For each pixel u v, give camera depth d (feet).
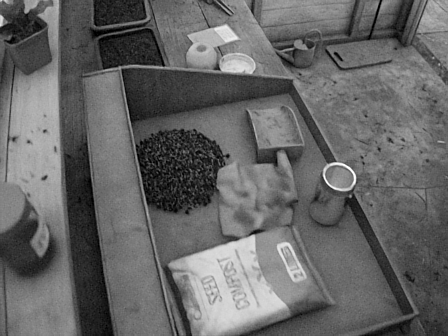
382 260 2.398
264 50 3.681
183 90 2.985
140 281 1.816
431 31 9.315
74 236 2.493
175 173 2.720
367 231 2.523
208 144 2.942
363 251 2.484
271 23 8.018
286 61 8.237
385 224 6.011
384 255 2.380
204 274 2.171
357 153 6.838
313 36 8.573
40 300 1.327
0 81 1.997
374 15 8.563
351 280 2.365
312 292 2.148
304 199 2.708
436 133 7.206
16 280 1.364
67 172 2.789
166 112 3.100
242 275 2.176
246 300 2.093
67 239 1.500
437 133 7.207
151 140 2.947
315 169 2.862
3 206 1.193
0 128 1.799
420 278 5.475
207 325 2.010
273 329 2.179
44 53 2.020
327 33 8.610
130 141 2.313
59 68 2.099
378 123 7.278
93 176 2.161
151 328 1.687
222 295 2.104
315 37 8.552
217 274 2.175
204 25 3.891
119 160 2.229
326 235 2.548
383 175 6.574
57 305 1.321
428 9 9.972
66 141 2.958
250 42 3.747
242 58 3.547
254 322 2.054
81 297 2.256
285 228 2.415
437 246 5.790
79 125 3.058
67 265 1.416
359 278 2.374
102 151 2.262
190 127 3.057
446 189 6.438
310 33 8.483
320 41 7.980
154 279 1.826
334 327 2.189
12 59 2.032
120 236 1.950
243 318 2.035
